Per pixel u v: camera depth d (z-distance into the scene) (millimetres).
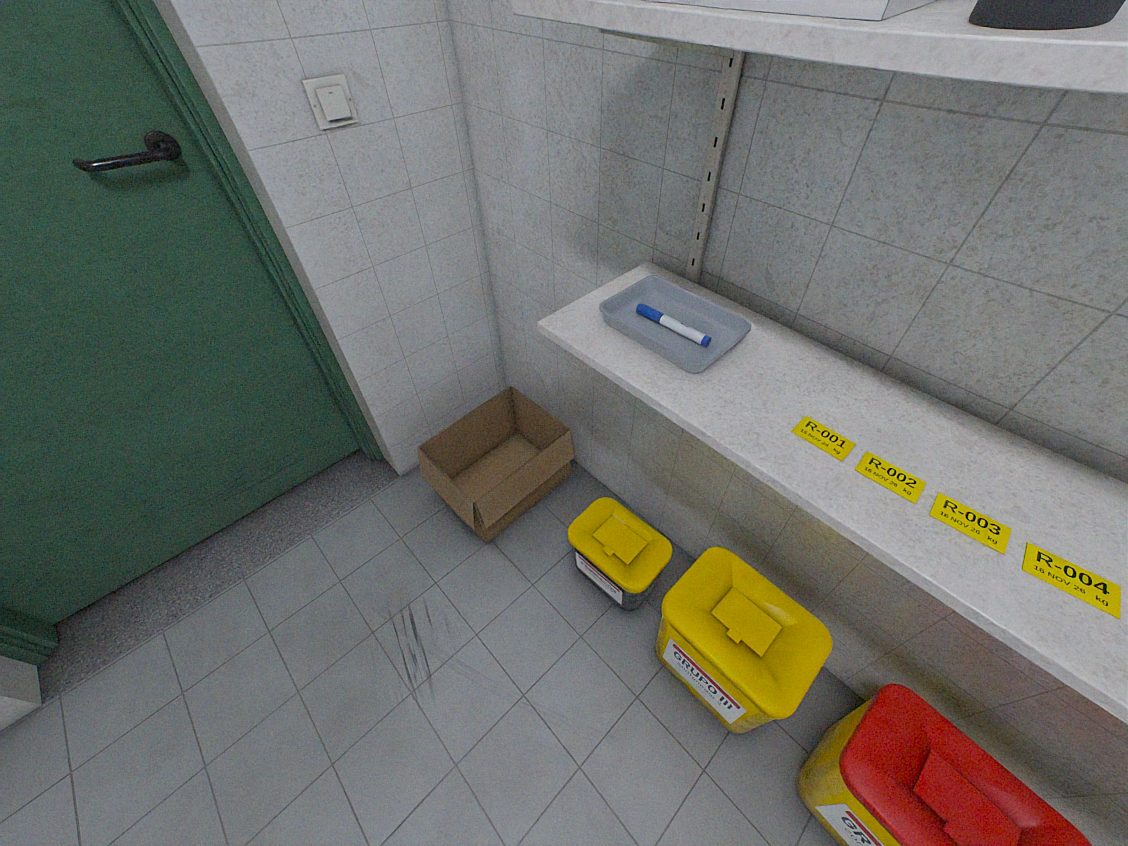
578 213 1018
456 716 1143
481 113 1079
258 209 1038
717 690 1019
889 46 297
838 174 618
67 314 988
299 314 1238
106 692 1196
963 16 315
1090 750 794
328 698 1173
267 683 1198
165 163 968
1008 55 265
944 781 805
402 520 1518
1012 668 814
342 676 1206
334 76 906
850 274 671
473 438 1593
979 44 271
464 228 1294
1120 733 743
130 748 1117
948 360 636
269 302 1238
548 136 964
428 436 1630
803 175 649
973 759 829
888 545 504
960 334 610
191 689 1193
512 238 1250
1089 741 787
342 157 993
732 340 701
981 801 790
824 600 1078
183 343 1152
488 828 1005
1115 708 414
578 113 877
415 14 952
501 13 889
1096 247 489
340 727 1131
